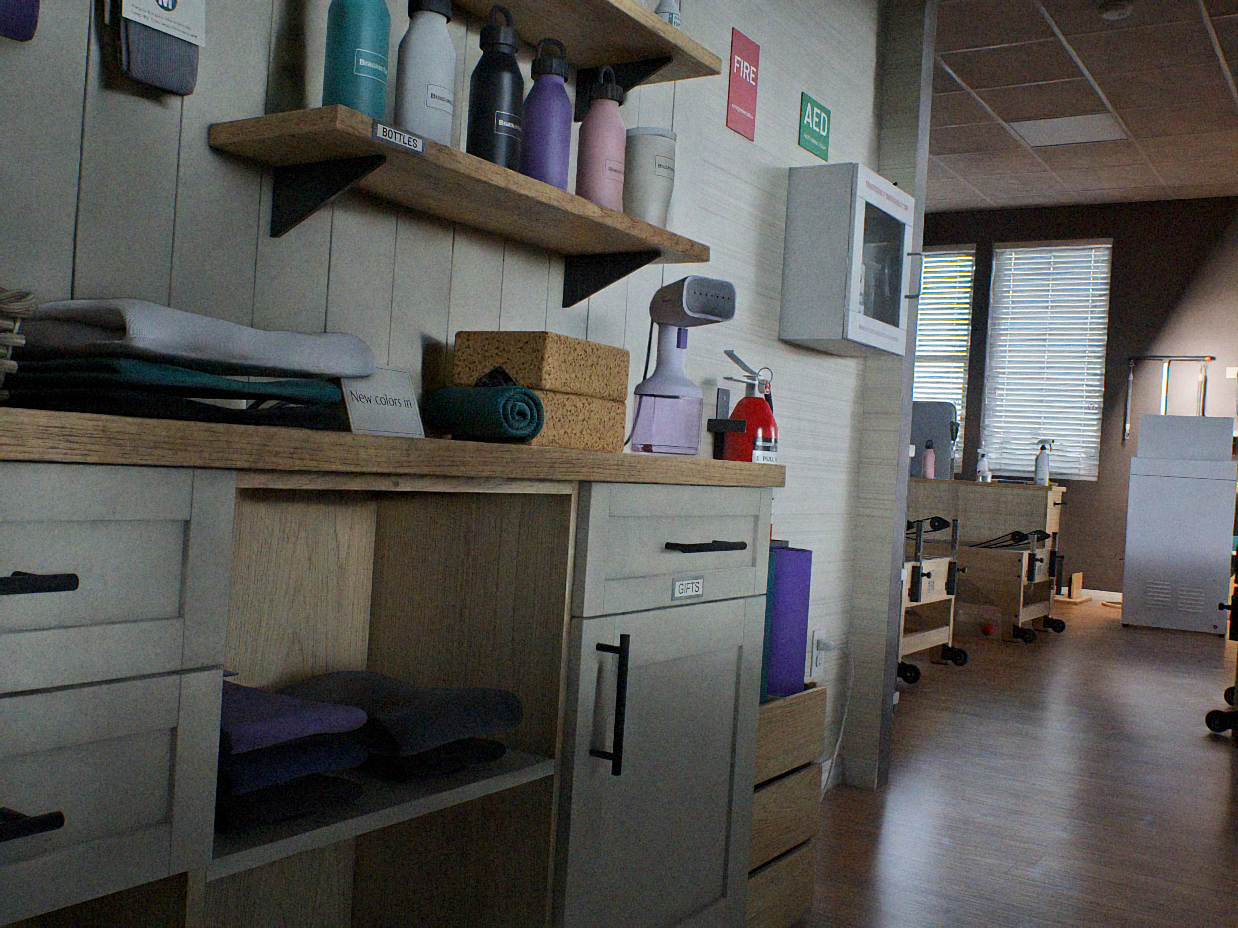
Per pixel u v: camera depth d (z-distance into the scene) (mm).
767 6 2526
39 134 1186
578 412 1633
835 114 2850
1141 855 2621
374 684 1391
